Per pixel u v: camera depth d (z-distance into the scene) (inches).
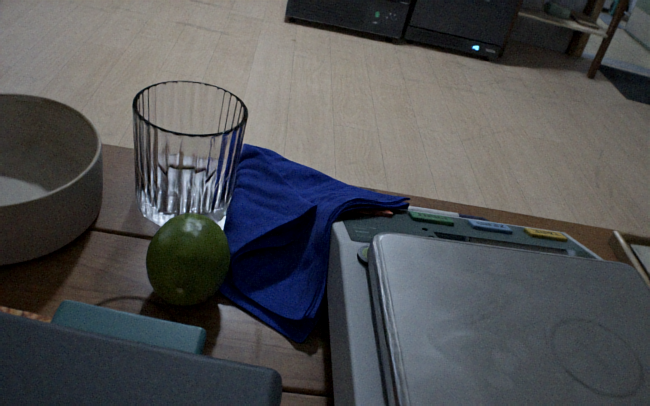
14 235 14.64
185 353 8.11
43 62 90.30
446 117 105.40
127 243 17.14
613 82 146.92
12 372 7.16
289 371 14.74
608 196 94.91
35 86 83.83
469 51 134.01
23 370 7.23
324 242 16.60
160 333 8.64
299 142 86.85
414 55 128.25
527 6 138.32
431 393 10.77
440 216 18.97
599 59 141.66
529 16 135.21
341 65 114.37
